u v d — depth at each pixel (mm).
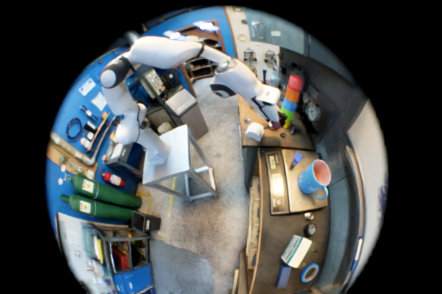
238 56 1199
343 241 171
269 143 552
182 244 1314
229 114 1891
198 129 1656
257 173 738
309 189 307
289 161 408
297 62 295
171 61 163
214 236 1278
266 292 274
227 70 185
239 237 1213
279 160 438
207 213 1394
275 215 400
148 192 1709
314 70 202
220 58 216
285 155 420
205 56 211
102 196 891
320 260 251
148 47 87
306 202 338
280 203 384
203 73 2675
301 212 373
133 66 131
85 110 454
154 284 1105
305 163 386
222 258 1158
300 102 523
